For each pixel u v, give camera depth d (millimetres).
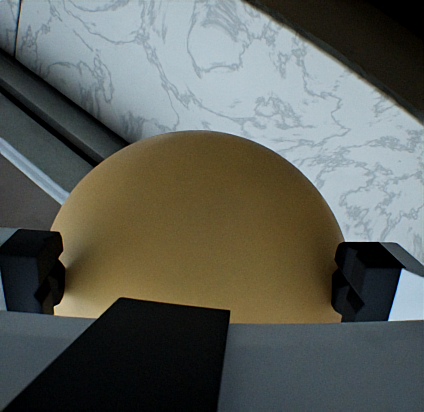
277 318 88
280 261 90
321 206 109
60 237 91
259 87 284
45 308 80
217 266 86
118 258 88
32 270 76
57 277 89
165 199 92
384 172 272
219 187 94
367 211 295
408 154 257
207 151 103
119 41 318
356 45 615
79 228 97
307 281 93
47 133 368
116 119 366
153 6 287
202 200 91
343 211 305
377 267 80
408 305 79
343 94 258
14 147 342
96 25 320
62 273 93
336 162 286
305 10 629
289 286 90
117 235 90
